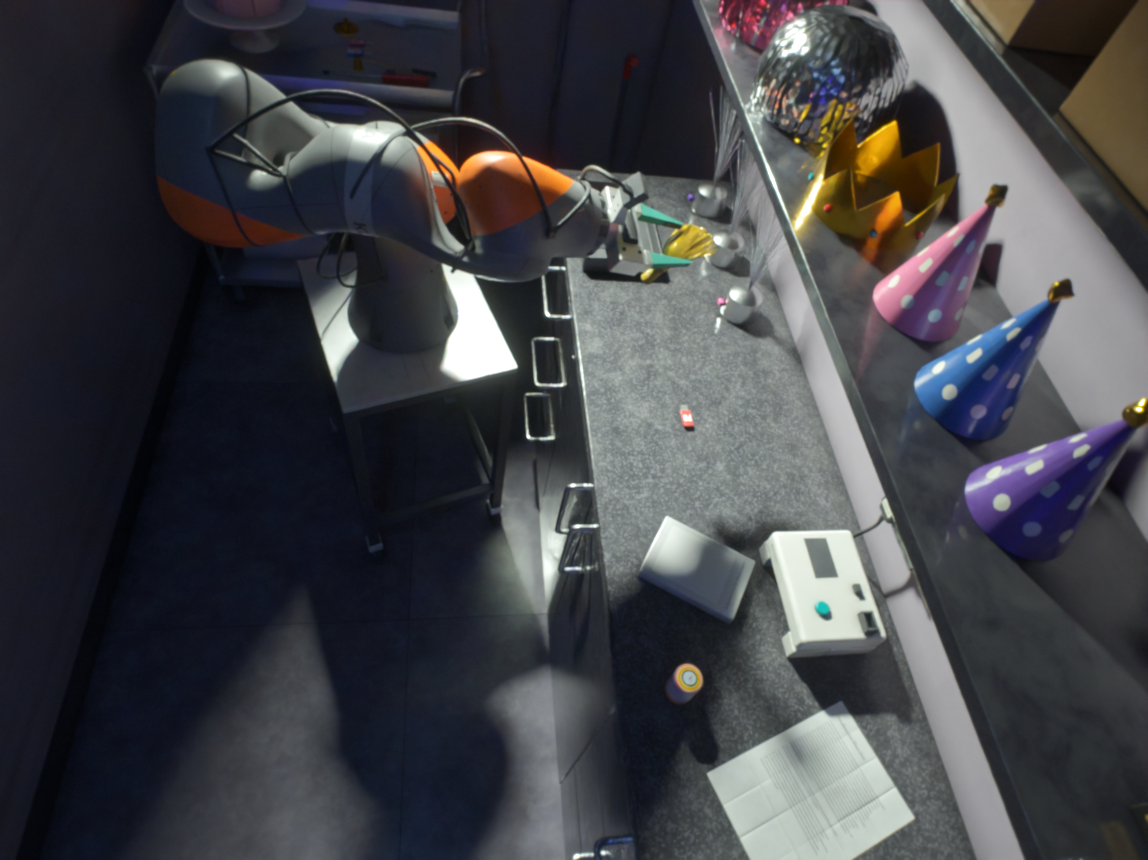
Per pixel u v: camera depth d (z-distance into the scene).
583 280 1.484
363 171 0.882
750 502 1.227
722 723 1.003
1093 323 0.785
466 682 1.850
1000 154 0.921
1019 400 0.810
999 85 0.576
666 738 0.980
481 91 2.506
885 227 0.906
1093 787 0.565
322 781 1.670
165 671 1.754
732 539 1.179
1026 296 0.878
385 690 1.808
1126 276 0.746
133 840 1.549
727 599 1.092
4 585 1.385
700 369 1.389
